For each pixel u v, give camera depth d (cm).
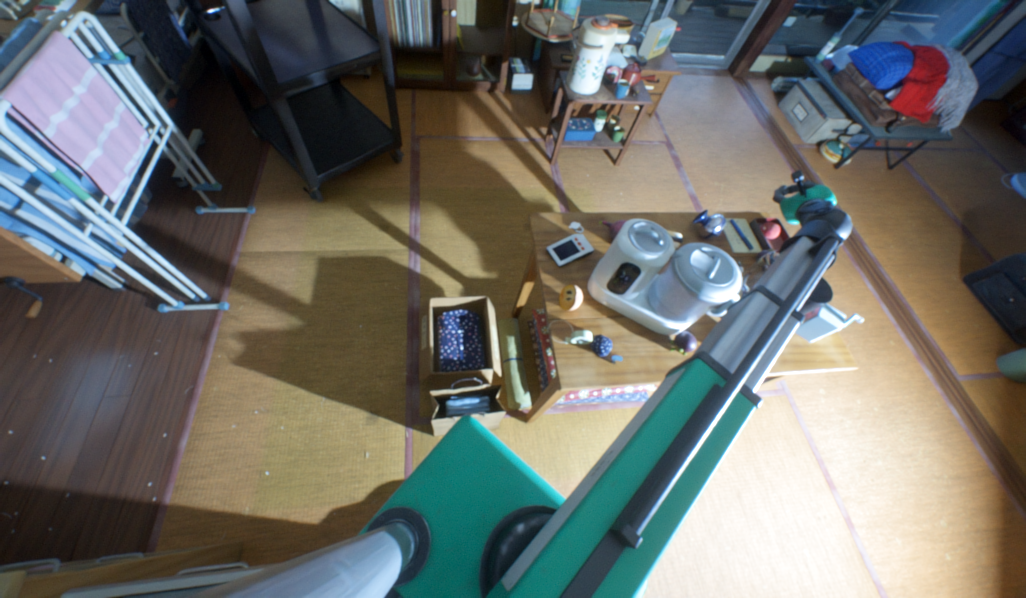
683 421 46.3
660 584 136.3
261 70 138.7
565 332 104.3
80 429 140.9
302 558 18.0
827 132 272.9
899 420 178.0
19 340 154.2
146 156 198.2
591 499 41.0
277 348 163.8
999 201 270.7
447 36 232.7
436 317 173.8
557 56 238.9
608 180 238.3
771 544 146.5
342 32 170.5
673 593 135.4
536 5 257.6
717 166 256.7
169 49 192.9
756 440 166.0
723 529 147.3
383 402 157.3
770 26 283.8
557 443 156.5
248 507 134.6
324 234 195.5
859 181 264.9
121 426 142.8
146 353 156.9
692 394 48.1
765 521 150.3
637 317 106.0
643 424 46.3
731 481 156.4
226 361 158.8
